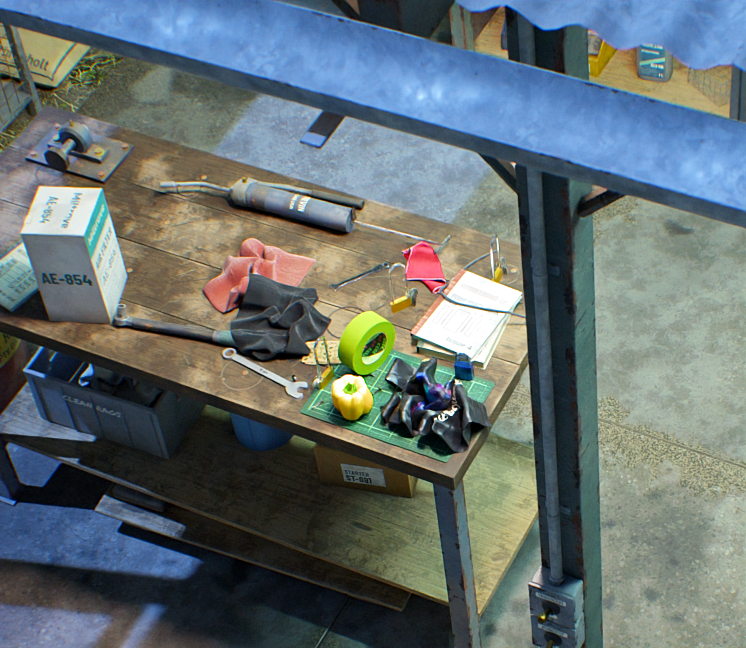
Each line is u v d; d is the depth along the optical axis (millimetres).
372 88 1889
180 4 1960
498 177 5798
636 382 5248
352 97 1887
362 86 1892
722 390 5214
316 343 4038
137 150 4671
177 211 4522
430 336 4172
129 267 4411
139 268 4408
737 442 5096
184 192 4564
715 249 5558
